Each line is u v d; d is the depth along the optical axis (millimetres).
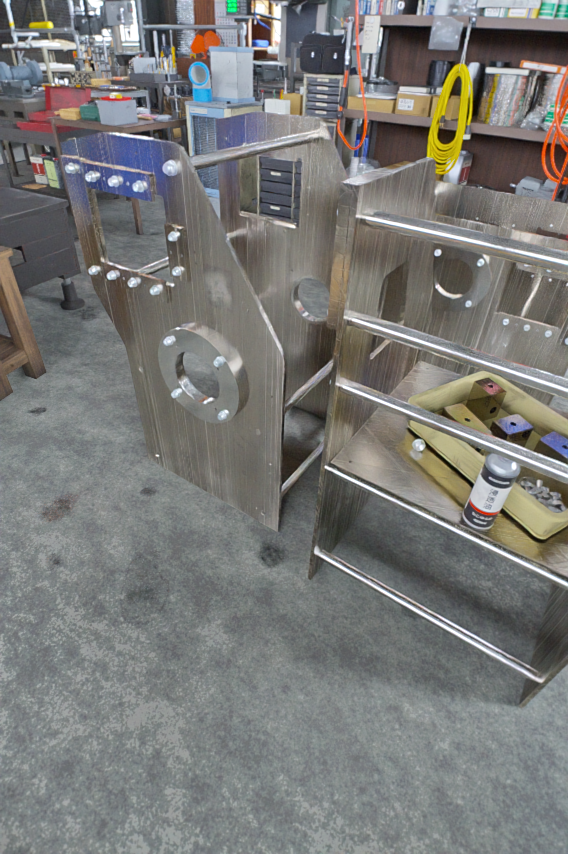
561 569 926
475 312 2076
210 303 1201
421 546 1570
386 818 1003
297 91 4772
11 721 1127
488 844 968
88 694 1184
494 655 1198
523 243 671
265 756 1091
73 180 1232
